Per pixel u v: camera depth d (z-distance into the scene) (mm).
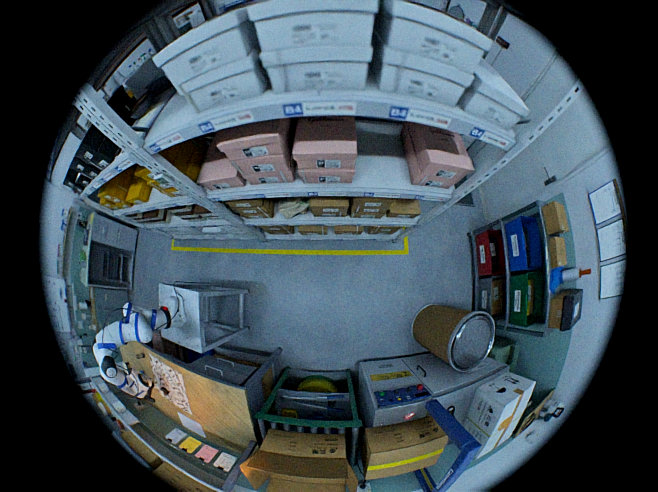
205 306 1524
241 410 641
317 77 273
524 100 701
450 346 847
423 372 1005
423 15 107
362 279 1585
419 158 615
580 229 421
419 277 1579
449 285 1555
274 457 388
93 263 937
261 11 108
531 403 409
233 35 142
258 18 121
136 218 957
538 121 184
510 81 722
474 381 685
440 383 801
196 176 731
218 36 132
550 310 540
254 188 717
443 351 921
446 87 254
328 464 375
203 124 313
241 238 1539
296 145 539
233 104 307
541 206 697
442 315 1146
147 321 569
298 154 535
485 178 504
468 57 160
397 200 1048
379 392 830
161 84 380
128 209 726
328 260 1622
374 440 520
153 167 407
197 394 643
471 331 860
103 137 213
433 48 173
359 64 240
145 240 1679
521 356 843
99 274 1040
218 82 243
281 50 199
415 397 710
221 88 261
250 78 256
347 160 575
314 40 186
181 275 1588
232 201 854
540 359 592
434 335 1077
